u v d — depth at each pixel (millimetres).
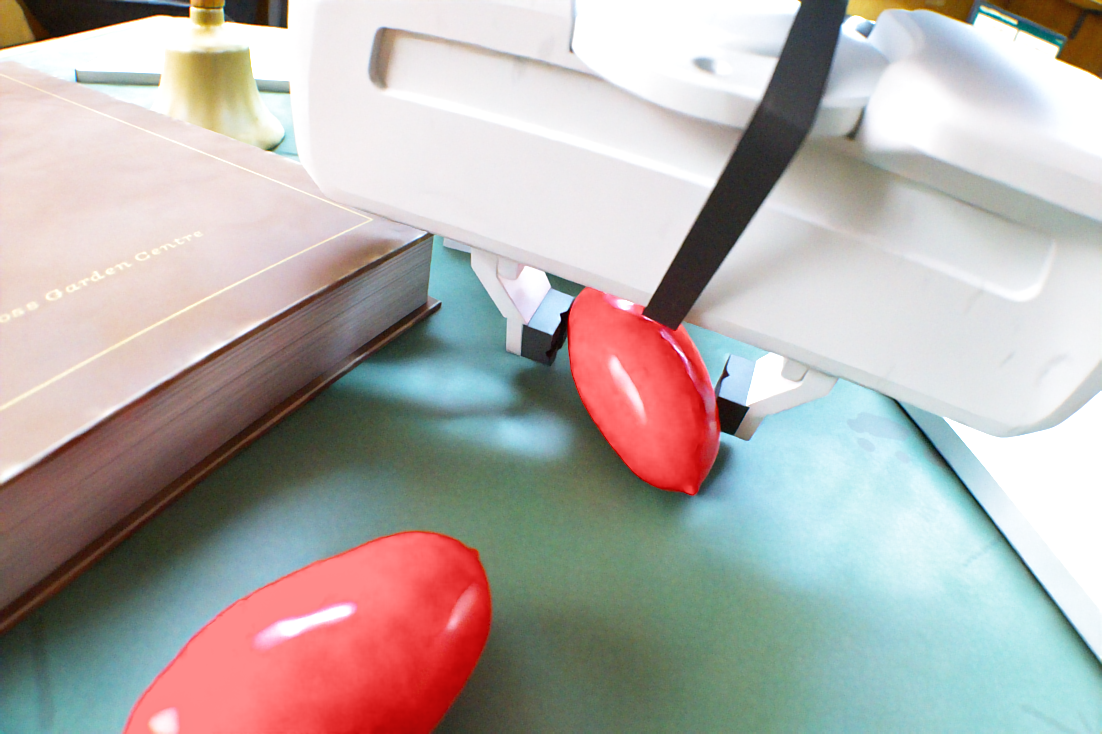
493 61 118
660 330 167
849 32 117
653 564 149
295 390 166
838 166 107
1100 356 103
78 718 90
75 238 149
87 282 135
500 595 133
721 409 176
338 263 166
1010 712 129
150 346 123
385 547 102
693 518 164
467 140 132
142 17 1765
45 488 100
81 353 116
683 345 167
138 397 111
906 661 137
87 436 102
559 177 130
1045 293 104
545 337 183
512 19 108
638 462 160
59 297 128
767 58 100
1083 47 2412
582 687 119
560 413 188
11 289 126
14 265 134
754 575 152
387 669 83
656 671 125
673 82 93
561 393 196
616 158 122
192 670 75
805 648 136
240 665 76
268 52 458
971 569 167
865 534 172
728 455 188
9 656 94
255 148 222
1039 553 167
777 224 118
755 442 196
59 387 107
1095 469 202
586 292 183
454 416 177
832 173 109
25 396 103
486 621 104
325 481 148
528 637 126
